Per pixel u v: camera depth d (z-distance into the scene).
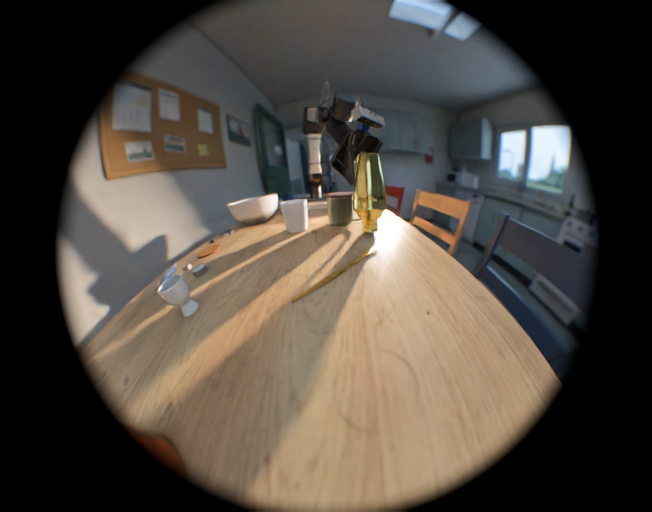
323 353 0.108
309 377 0.088
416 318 0.126
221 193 0.911
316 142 0.516
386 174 2.193
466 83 0.556
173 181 0.471
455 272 0.177
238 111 0.873
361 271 0.216
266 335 0.126
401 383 0.073
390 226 0.388
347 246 0.296
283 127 1.786
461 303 0.125
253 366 0.093
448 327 0.105
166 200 0.448
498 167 1.011
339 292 0.180
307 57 0.683
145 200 0.321
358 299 0.165
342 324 0.136
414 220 0.820
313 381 0.085
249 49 0.410
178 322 0.121
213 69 0.372
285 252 0.296
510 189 0.902
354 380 0.083
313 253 0.281
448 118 1.427
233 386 0.072
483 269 0.299
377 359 0.097
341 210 0.387
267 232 0.434
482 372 0.051
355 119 0.203
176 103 0.284
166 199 0.447
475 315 0.103
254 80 0.878
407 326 0.120
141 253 0.318
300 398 0.071
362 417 0.055
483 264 0.297
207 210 0.780
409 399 0.060
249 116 1.069
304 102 1.597
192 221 0.653
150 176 0.320
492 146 0.959
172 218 0.501
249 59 0.533
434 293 0.151
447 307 0.127
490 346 0.066
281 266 0.247
